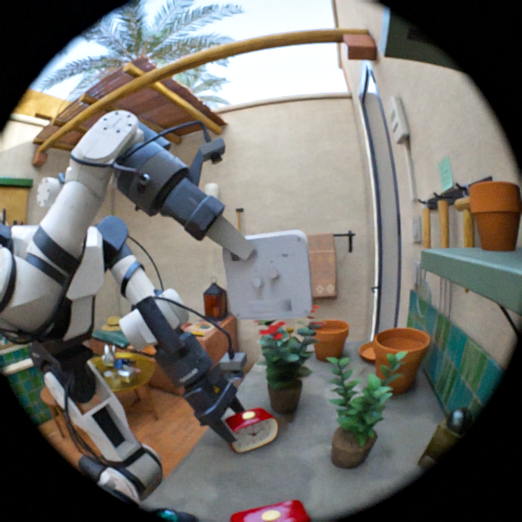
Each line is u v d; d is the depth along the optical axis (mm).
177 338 370
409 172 723
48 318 210
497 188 149
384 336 613
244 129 2143
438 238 557
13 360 1153
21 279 179
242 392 621
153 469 498
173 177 315
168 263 2472
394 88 688
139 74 1080
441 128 423
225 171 2224
